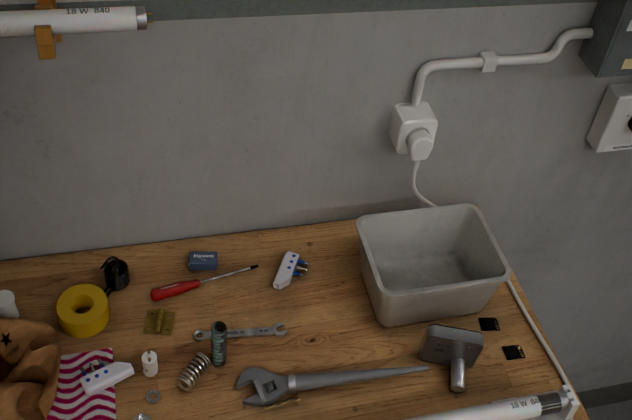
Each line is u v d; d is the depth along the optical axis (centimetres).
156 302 115.4
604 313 179.9
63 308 109.1
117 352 108.5
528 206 144.3
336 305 118.9
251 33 102.6
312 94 112.4
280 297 118.7
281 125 114.9
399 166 127.6
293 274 121.4
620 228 157.5
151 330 111.5
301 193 125.8
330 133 118.5
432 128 117.3
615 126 129.1
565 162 138.4
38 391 100.0
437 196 135.4
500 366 114.4
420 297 111.7
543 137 132.2
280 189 123.9
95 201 115.4
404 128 115.7
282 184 123.3
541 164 137.0
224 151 115.4
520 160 134.7
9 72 97.1
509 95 123.2
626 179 146.6
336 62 109.6
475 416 99.4
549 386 112.9
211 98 108.1
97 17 83.7
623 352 196.3
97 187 113.6
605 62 115.1
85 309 113.0
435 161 129.1
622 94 125.5
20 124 102.7
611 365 199.6
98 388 102.6
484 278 120.5
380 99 116.5
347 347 113.6
